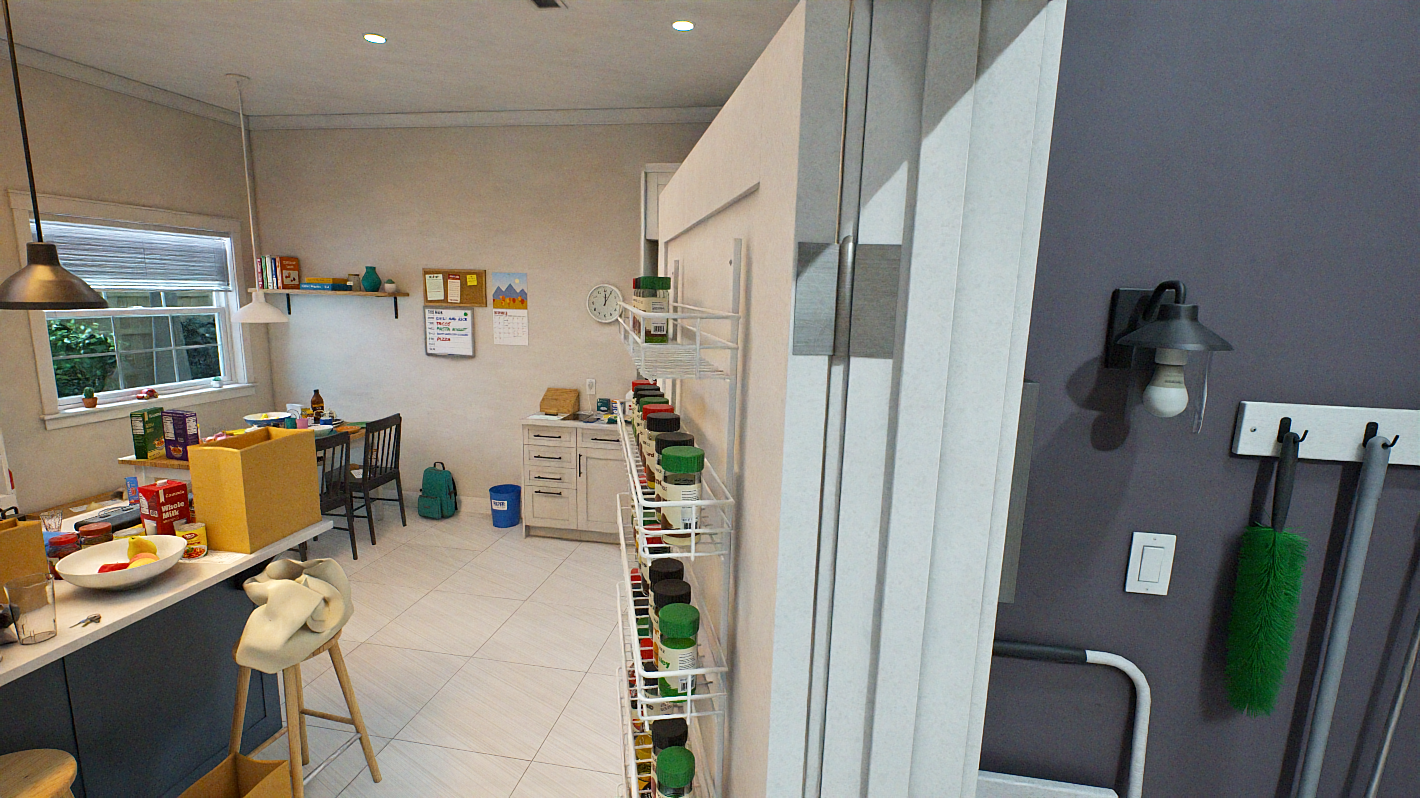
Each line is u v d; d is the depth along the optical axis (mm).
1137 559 1158
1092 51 1044
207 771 2312
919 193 476
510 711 2781
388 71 3765
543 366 4878
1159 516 1146
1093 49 1043
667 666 715
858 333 510
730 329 682
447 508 5009
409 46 3358
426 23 3055
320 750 2518
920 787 567
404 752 2520
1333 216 1025
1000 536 525
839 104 486
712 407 885
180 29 3215
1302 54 996
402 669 3061
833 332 516
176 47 3469
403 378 5101
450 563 4240
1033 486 1175
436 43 3306
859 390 518
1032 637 1221
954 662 543
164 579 1944
